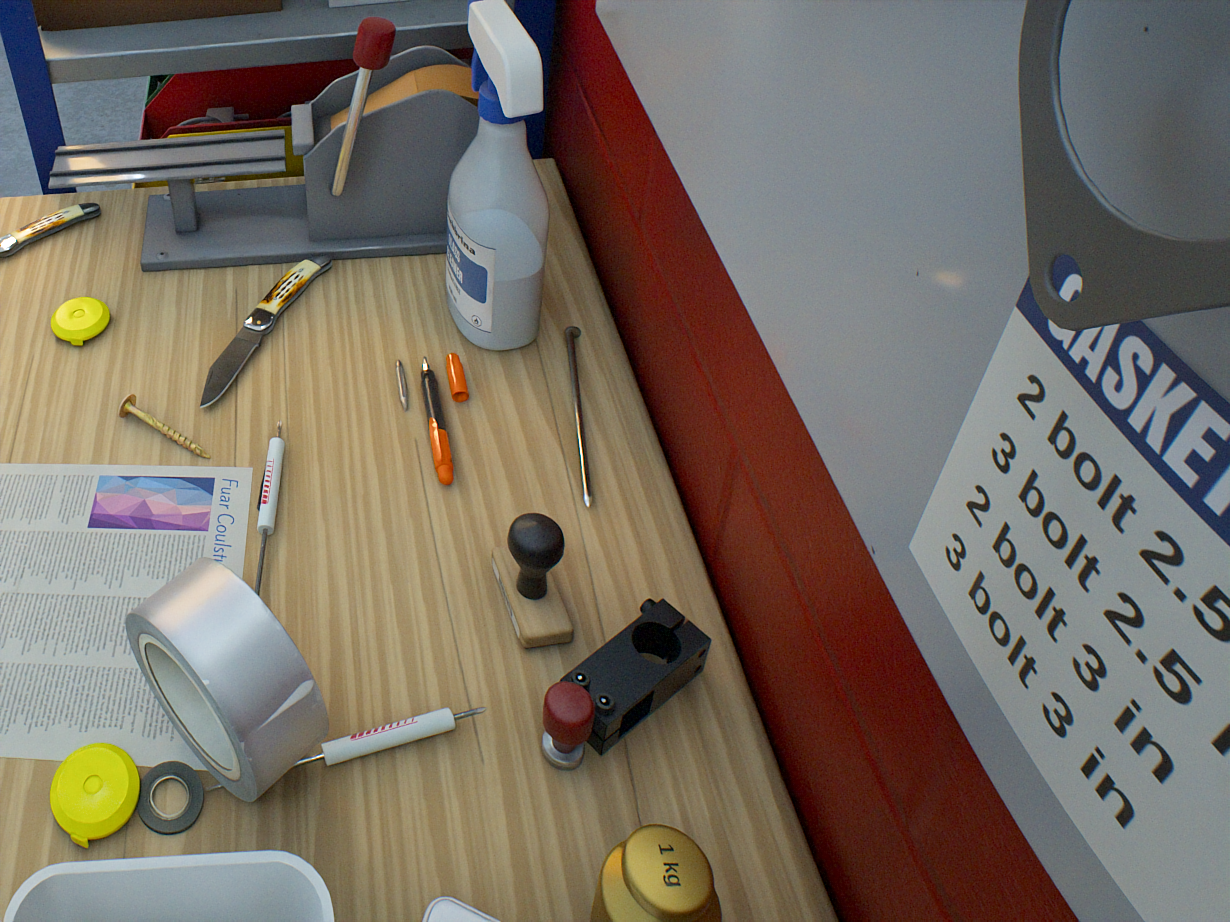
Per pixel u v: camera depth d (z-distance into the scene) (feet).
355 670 2.174
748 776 1.938
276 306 2.956
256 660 1.846
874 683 1.606
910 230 1.293
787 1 1.579
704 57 1.920
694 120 1.990
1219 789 0.951
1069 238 0.865
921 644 1.338
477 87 2.620
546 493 2.437
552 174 3.315
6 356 2.990
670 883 1.588
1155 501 0.954
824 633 1.759
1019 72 0.912
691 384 2.312
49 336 3.031
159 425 2.690
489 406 2.646
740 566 2.107
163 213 3.340
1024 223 1.086
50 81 3.428
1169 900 1.026
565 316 2.848
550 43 3.258
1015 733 1.176
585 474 2.440
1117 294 0.821
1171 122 0.906
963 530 1.226
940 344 1.247
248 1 3.427
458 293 2.776
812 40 1.509
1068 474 1.050
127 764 2.045
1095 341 1.000
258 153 3.091
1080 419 1.028
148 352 2.932
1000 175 1.118
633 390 2.633
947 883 1.475
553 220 3.149
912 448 1.323
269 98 5.462
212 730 2.040
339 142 2.933
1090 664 1.052
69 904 1.805
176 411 2.755
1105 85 0.970
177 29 3.436
